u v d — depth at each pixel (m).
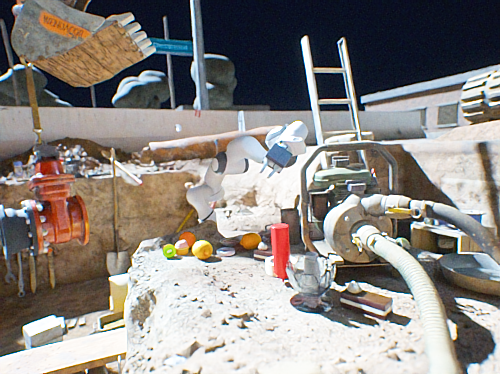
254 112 6.944
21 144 4.798
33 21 2.056
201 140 5.100
